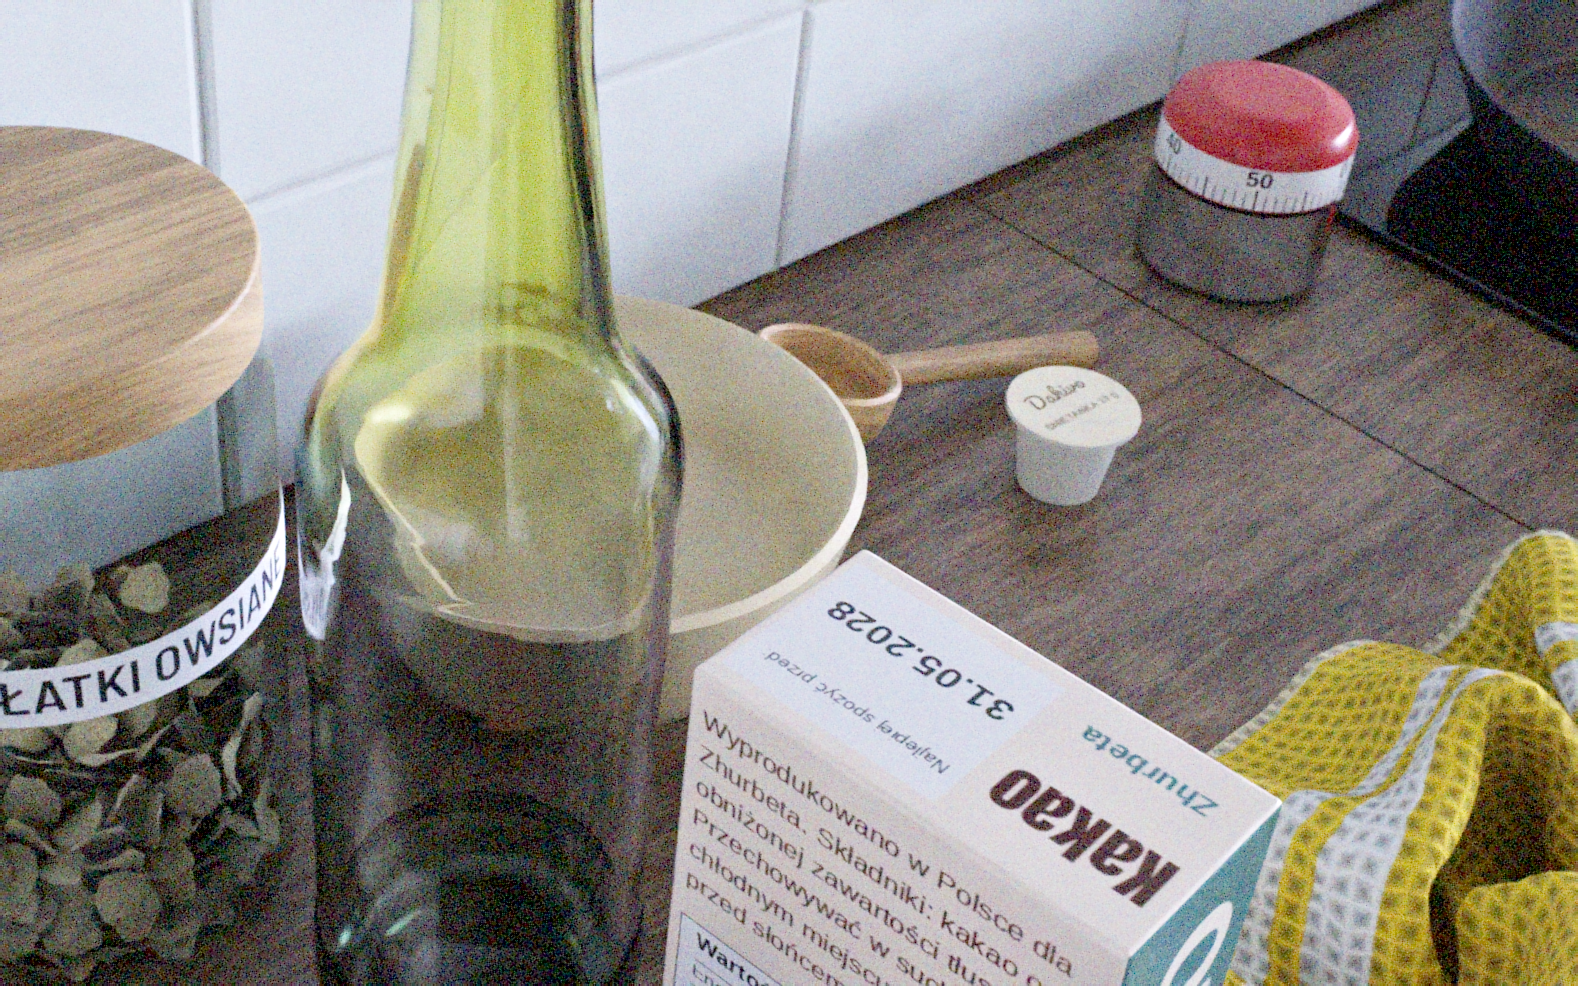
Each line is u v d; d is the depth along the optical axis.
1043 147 0.793
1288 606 0.615
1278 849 0.501
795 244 0.718
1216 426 0.679
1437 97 0.853
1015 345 0.674
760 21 0.654
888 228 0.751
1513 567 0.598
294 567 0.590
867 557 0.393
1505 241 0.772
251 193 0.550
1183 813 0.351
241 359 0.412
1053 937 0.336
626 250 0.660
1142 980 0.338
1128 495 0.648
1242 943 0.506
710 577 0.586
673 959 0.407
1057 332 0.711
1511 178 0.783
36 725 0.419
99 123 0.508
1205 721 0.576
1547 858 0.511
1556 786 0.507
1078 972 0.335
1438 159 0.814
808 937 0.377
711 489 0.601
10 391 0.377
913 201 0.752
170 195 0.429
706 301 0.706
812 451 0.573
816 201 0.714
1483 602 0.609
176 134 0.525
